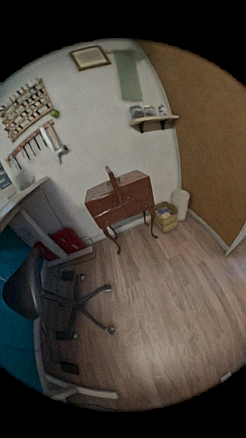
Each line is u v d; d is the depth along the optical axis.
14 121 0.243
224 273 0.478
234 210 0.402
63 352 0.353
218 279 0.477
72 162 0.624
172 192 0.901
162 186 0.908
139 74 0.227
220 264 0.536
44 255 1.035
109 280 0.785
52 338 0.448
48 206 0.777
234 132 0.173
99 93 0.333
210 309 0.374
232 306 0.295
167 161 0.758
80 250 1.085
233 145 0.226
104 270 0.866
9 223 0.728
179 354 0.245
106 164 0.696
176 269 0.671
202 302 0.433
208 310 0.376
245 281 0.337
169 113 0.478
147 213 1.075
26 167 0.520
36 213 0.778
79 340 0.448
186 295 0.515
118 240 1.065
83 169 0.679
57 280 0.917
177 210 0.829
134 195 0.602
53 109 0.322
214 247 0.644
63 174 0.659
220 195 0.483
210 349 0.173
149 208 0.686
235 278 0.404
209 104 0.174
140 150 0.671
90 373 0.220
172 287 0.592
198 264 0.623
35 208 0.747
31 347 0.276
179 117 0.430
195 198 0.770
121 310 0.586
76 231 1.017
